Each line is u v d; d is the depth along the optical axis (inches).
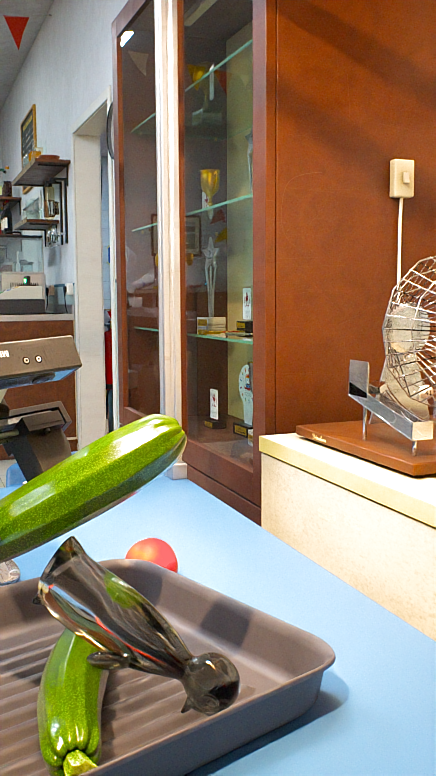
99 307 193.87
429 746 20.82
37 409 23.91
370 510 38.69
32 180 220.81
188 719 22.00
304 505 45.31
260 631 25.33
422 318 49.90
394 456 39.85
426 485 37.13
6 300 191.31
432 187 59.63
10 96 292.64
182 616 28.44
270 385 56.28
